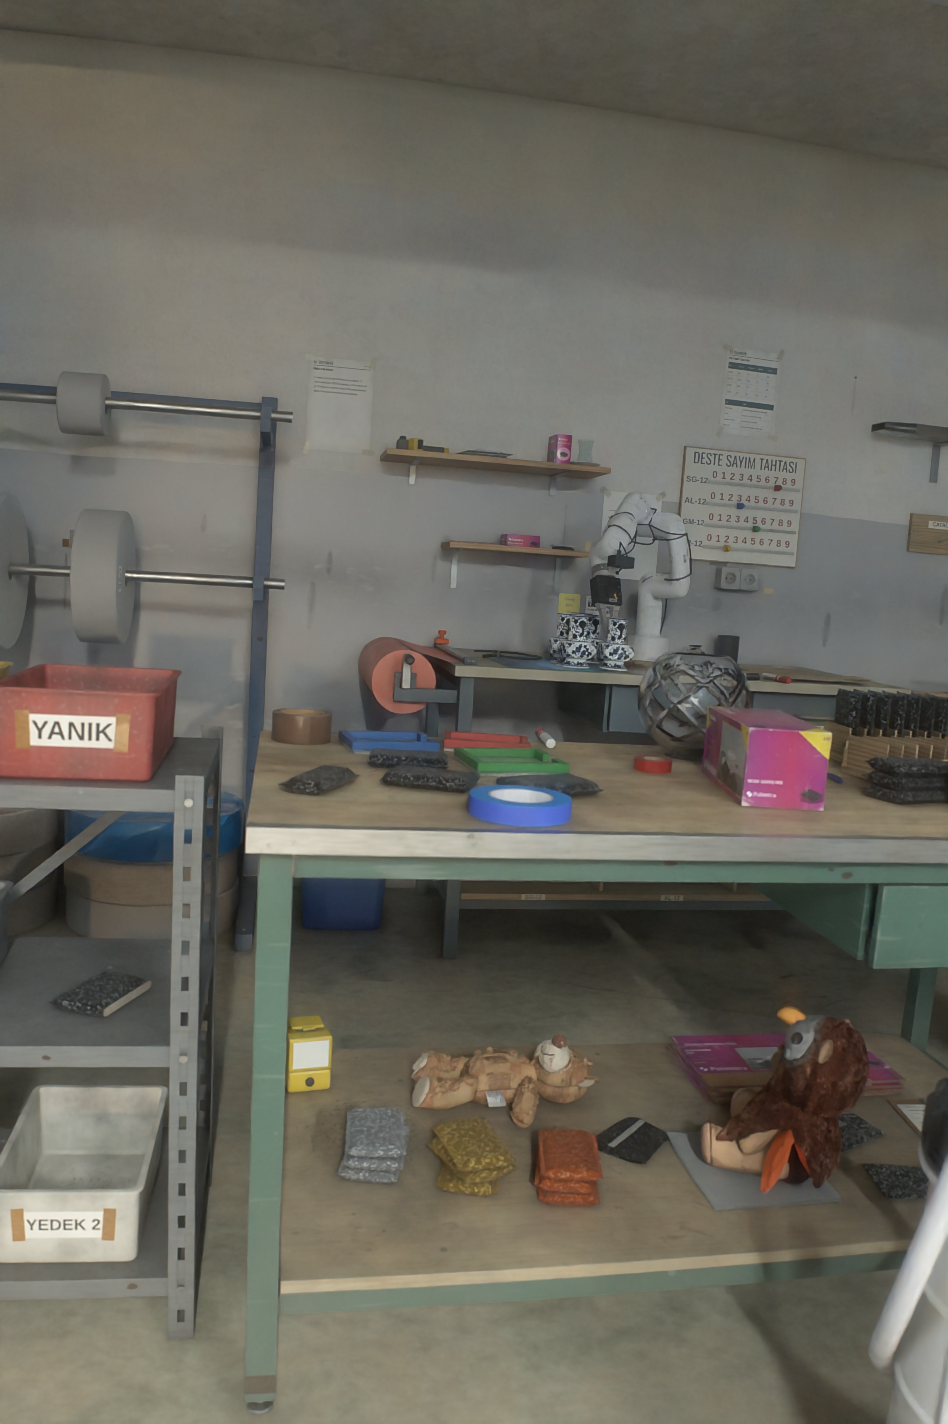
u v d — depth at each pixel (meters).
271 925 1.219
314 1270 1.315
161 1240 1.501
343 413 3.385
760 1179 1.590
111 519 2.841
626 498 3.223
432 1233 1.410
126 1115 1.710
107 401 2.874
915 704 1.916
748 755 1.454
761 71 3.050
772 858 1.287
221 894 3.061
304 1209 1.444
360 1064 1.894
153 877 2.905
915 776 1.556
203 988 1.571
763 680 3.064
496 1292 1.346
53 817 3.048
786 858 1.290
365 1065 1.891
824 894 1.513
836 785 1.681
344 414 3.386
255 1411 1.311
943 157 3.532
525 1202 1.498
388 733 1.812
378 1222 1.427
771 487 3.662
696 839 1.265
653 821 1.334
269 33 3.018
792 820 1.393
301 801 1.313
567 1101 1.777
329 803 1.313
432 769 1.479
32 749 1.322
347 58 3.153
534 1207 1.487
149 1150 1.525
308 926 3.160
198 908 1.351
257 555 3.352
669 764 1.687
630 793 1.505
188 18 2.947
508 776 1.465
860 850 1.307
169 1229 1.407
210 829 2.972
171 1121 1.386
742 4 2.692
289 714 1.731
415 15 2.873
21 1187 1.555
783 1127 1.536
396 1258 1.351
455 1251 1.375
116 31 3.038
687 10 2.746
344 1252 1.356
